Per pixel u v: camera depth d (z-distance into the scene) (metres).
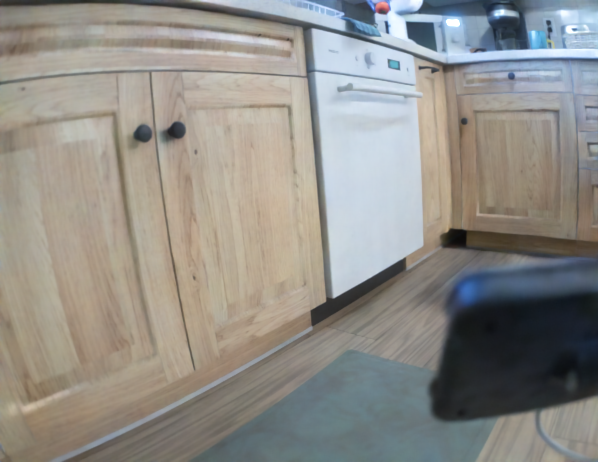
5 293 0.526
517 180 1.602
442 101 1.697
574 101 1.357
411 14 1.825
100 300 0.664
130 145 0.684
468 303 0.266
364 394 0.861
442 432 0.698
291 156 1.013
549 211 1.534
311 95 1.038
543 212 1.555
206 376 0.935
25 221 0.550
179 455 0.700
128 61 0.655
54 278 0.595
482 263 1.651
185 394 0.890
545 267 0.269
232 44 0.831
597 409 0.641
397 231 1.403
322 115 1.047
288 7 0.901
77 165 0.612
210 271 0.855
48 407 0.578
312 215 1.081
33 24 0.501
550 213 1.534
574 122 1.367
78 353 0.631
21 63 0.501
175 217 0.772
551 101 1.412
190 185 0.791
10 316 0.533
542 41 1.353
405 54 1.365
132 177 0.694
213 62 0.798
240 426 0.793
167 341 0.775
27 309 0.557
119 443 0.725
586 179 1.388
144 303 0.736
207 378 0.937
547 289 0.253
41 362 0.575
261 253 0.955
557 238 1.584
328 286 1.152
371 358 1.013
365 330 1.186
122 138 0.670
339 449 0.693
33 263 0.565
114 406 0.685
